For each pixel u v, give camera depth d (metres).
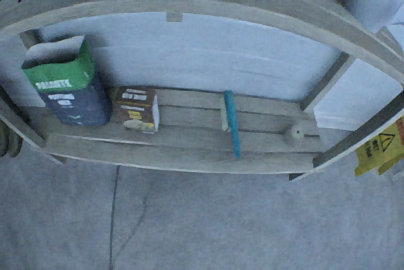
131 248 0.698
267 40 0.593
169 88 0.856
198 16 0.533
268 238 0.767
